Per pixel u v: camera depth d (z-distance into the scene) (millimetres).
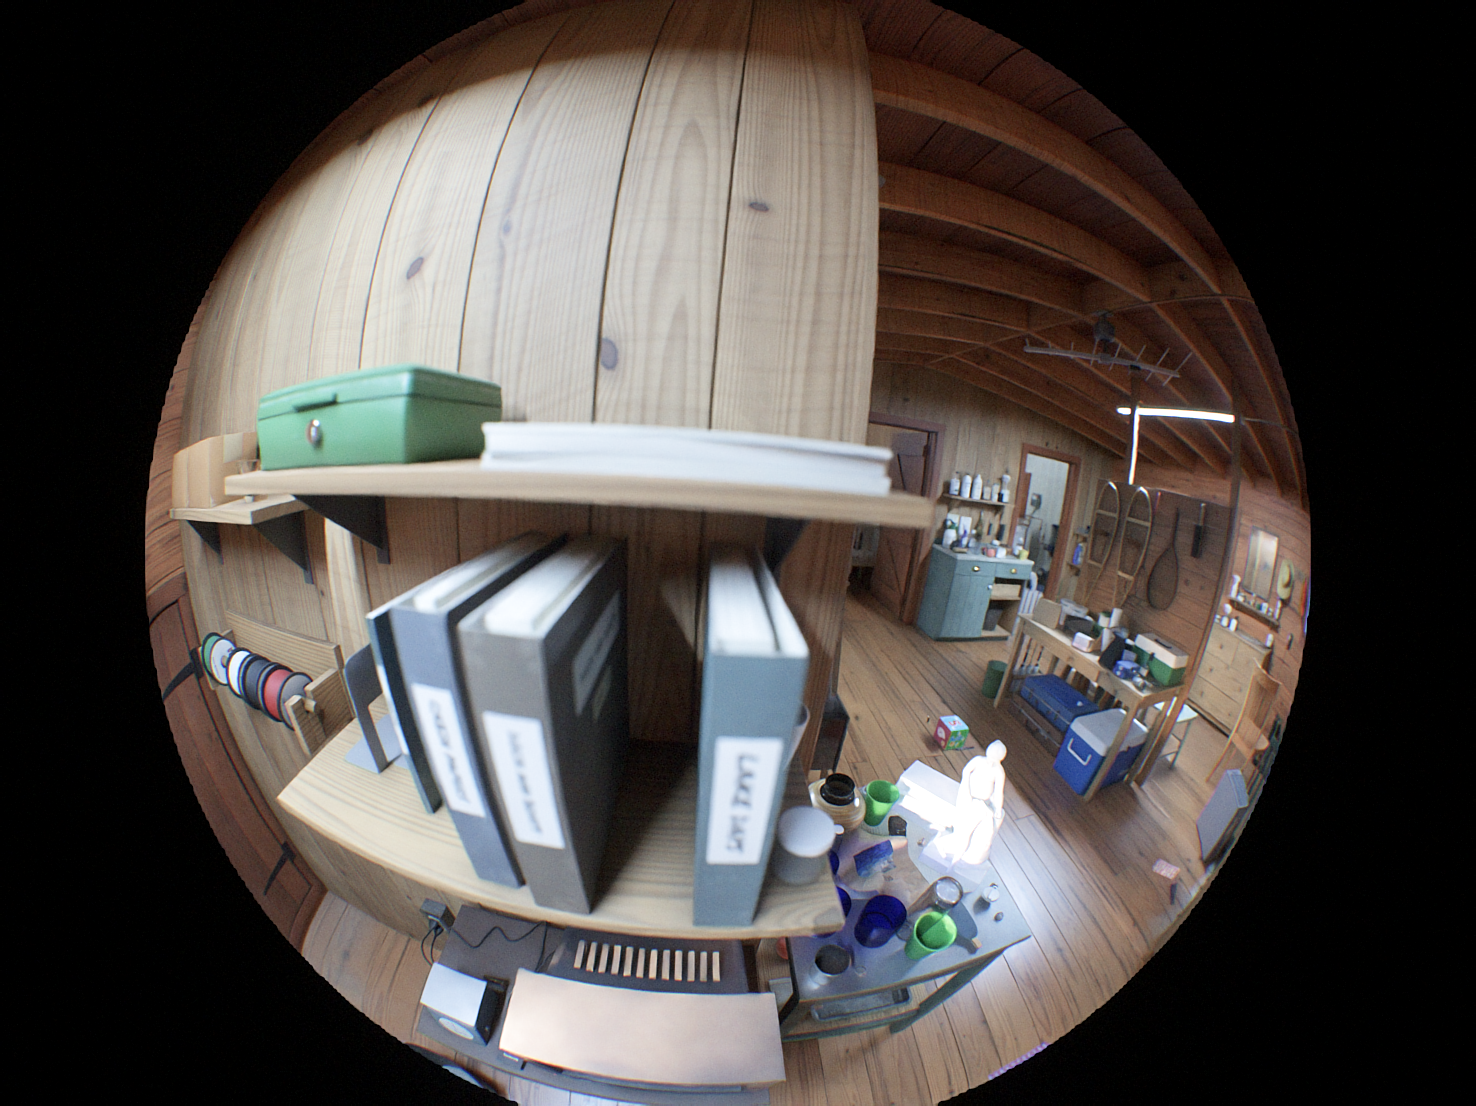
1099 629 2124
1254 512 1723
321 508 345
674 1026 318
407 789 372
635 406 449
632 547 489
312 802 285
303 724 397
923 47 343
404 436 260
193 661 440
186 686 379
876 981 481
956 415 3699
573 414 447
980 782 686
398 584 488
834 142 366
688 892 328
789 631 262
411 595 243
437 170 339
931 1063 503
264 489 230
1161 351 1430
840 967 514
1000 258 1345
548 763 236
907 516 262
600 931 499
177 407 294
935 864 728
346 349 398
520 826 252
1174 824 1149
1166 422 1997
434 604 248
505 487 246
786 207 393
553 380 436
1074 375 2359
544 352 427
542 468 255
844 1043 688
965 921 563
